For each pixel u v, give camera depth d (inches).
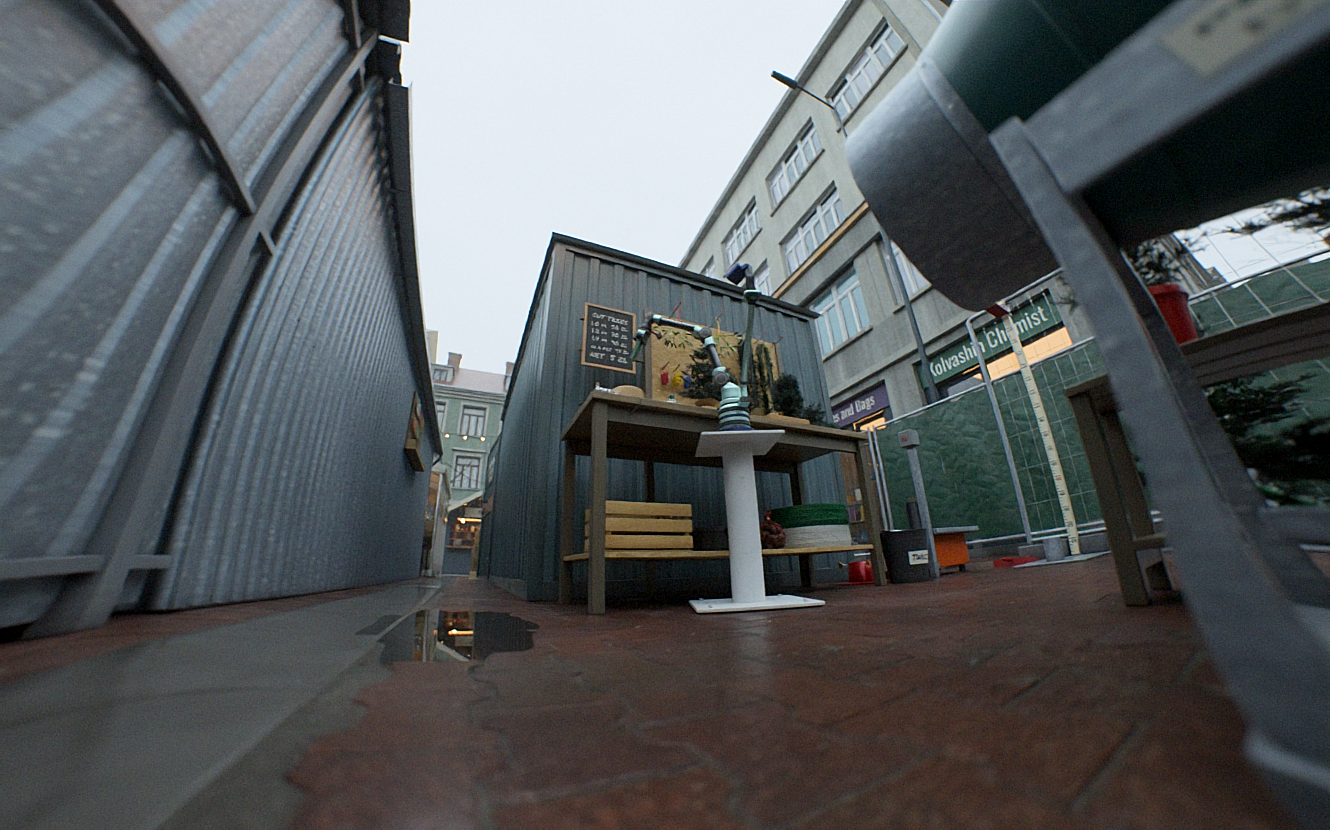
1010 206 18.38
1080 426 27.72
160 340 27.71
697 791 9.39
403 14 50.87
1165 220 15.07
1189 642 14.40
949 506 180.70
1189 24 7.96
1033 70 13.97
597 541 58.73
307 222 48.04
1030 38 13.54
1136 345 8.80
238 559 41.23
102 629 22.59
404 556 176.18
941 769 8.87
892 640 25.95
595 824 7.92
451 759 10.72
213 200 30.92
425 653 26.44
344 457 81.22
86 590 22.57
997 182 17.97
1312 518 10.95
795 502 108.43
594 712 15.86
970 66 16.27
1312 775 5.90
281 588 53.68
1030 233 18.91
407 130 67.13
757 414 112.61
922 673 17.75
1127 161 8.84
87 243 21.23
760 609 52.75
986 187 18.50
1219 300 99.46
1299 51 6.90
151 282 25.57
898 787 8.42
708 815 8.23
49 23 19.52
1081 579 41.65
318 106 42.71
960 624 28.69
